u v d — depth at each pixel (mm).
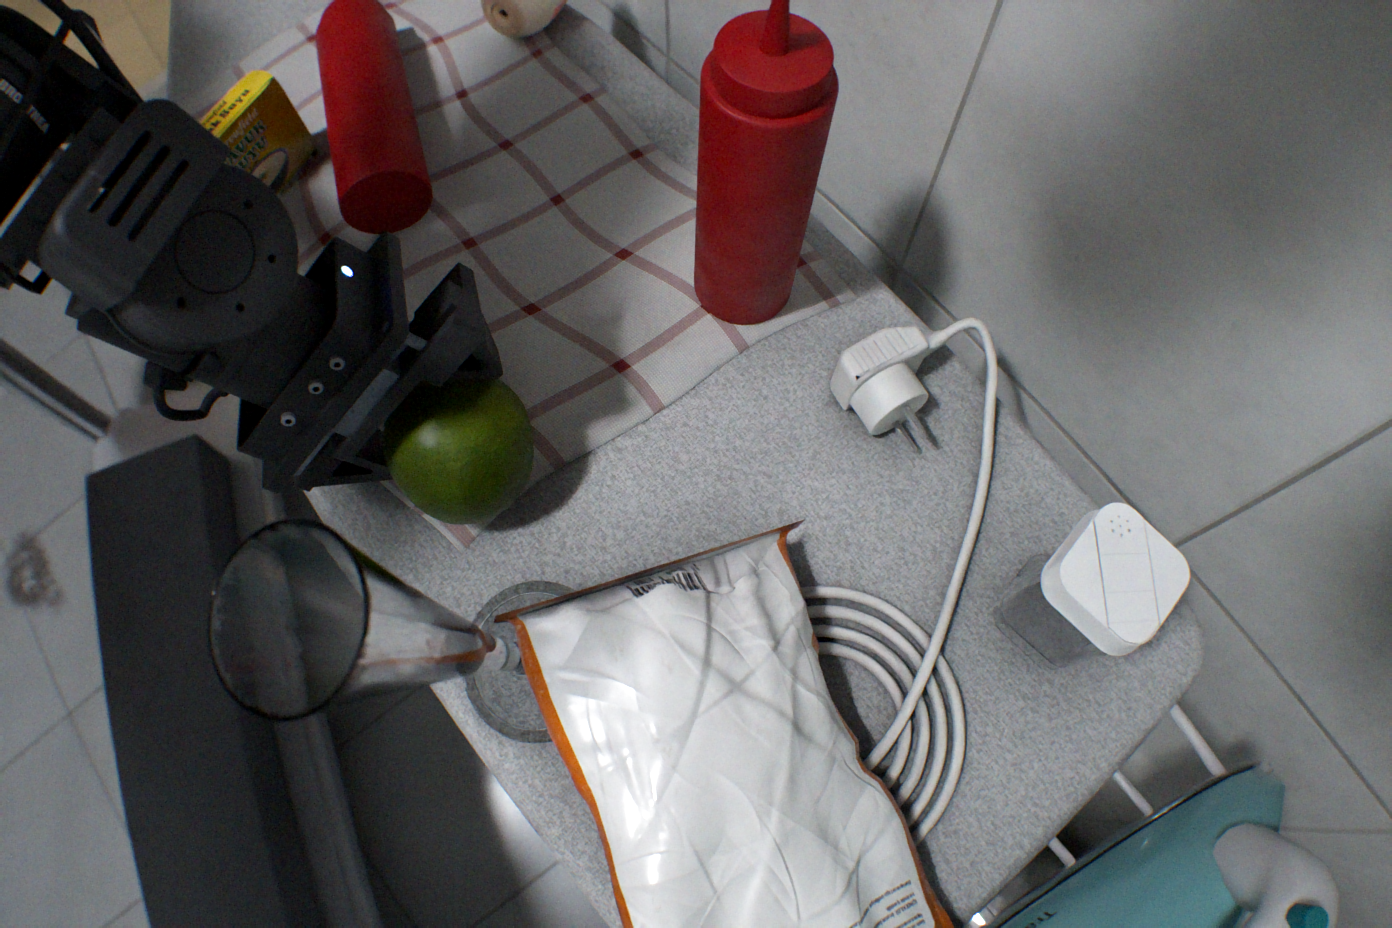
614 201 485
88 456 1330
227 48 537
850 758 355
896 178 486
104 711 1177
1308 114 252
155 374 295
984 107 390
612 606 341
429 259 469
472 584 406
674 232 478
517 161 495
